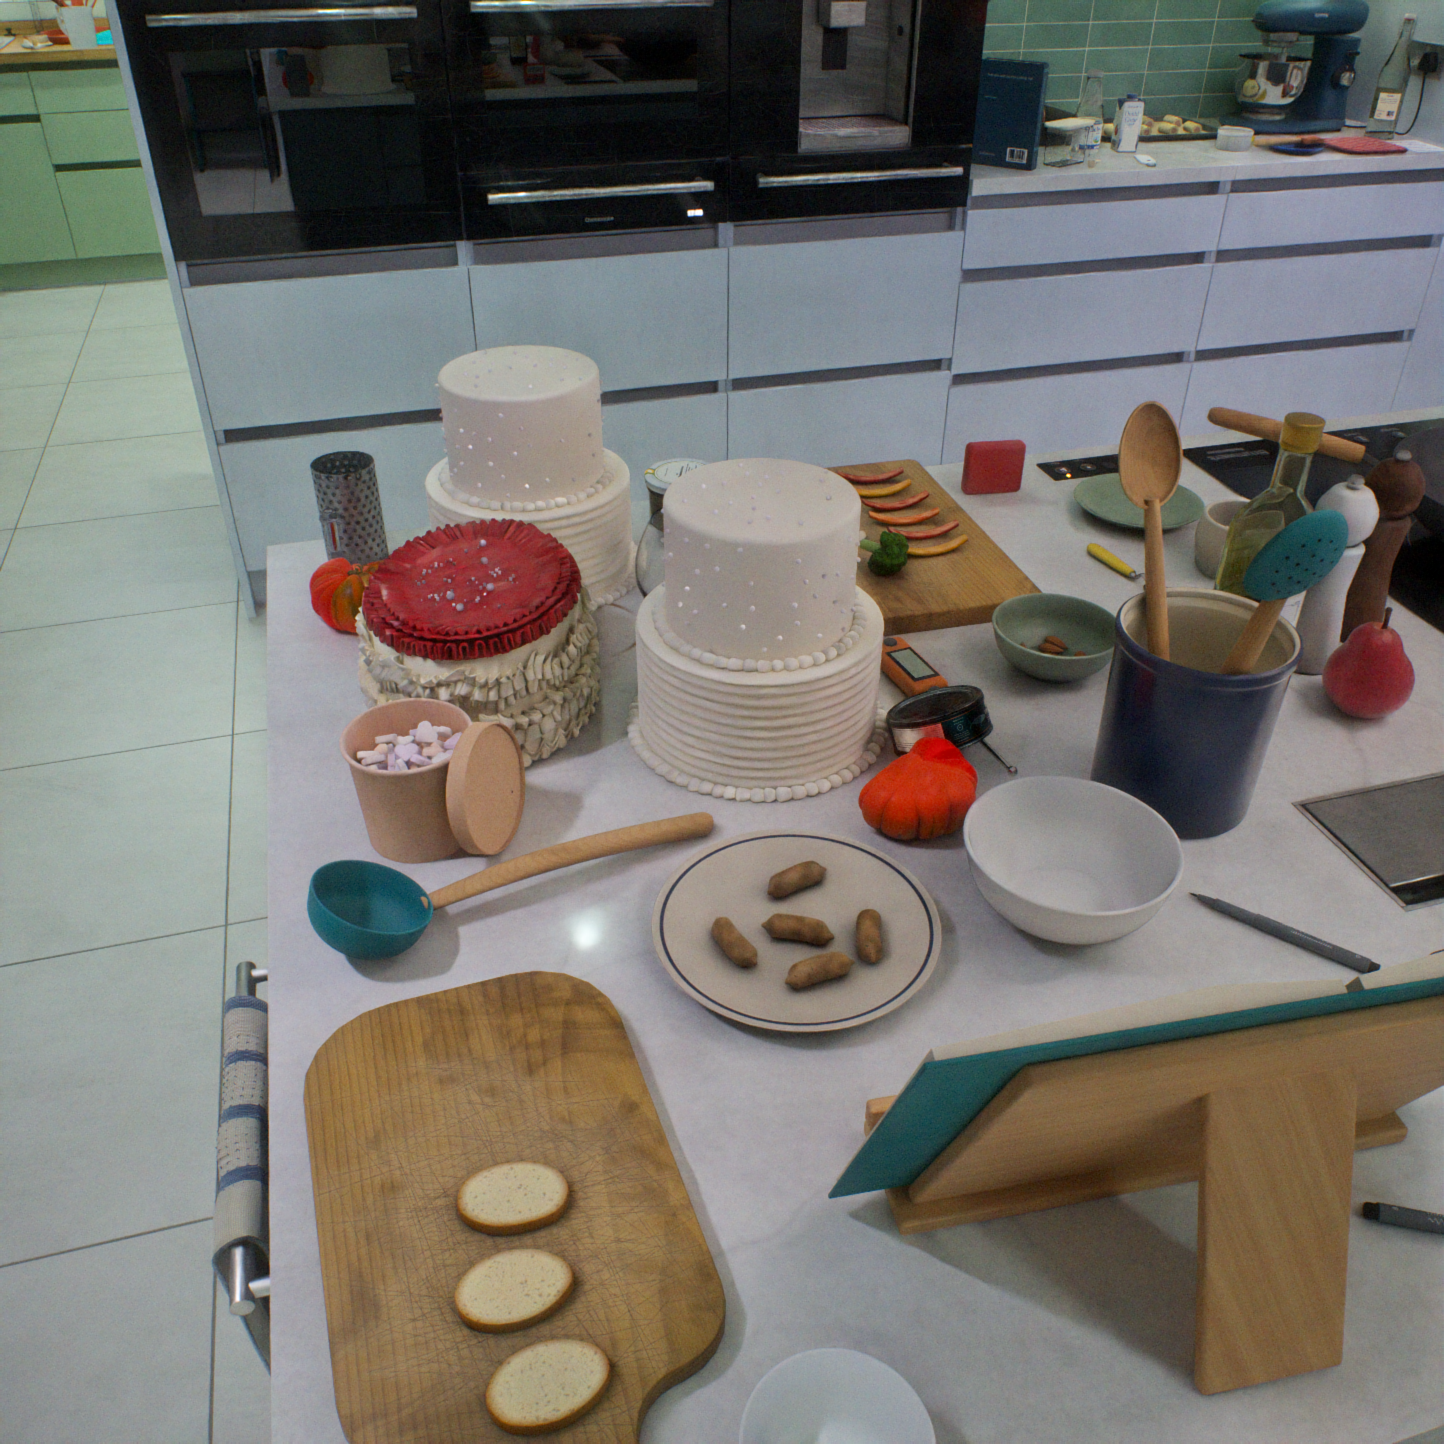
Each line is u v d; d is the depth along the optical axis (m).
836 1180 0.720
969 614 1.265
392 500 3.054
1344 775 1.071
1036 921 0.857
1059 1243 0.711
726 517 0.974
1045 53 3.494
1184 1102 0.608
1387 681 1.097
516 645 1.020
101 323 5.015
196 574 3.295
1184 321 3.408
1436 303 3.745
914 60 2.845
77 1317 1.633
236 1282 0.810
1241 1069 0.567
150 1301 1.652
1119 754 0.993
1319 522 0.798
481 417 1.195
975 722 1.042
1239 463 1.601
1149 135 3.404
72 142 5.117
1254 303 3.439
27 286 5.400
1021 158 3.095
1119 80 3.595
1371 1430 0.626
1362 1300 0.683
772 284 3.029
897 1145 0.625
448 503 1.250
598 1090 0.776
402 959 0.891
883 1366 0.608
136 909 2.262
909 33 2.851
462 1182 0.722
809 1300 0.683
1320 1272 0.633
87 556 3.377
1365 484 1.179
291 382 2.836
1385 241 3.505
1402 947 0.903
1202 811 0.980
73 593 3.210
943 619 1.260
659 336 3.020
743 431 3.217
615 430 3.118
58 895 2.290
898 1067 0.814
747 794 1.037
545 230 2.813
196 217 2.602
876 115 3.069
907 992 0.844
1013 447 1.497
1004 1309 0.679
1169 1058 0.535
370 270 2.799
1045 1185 0.728
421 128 2.631
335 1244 0.689
